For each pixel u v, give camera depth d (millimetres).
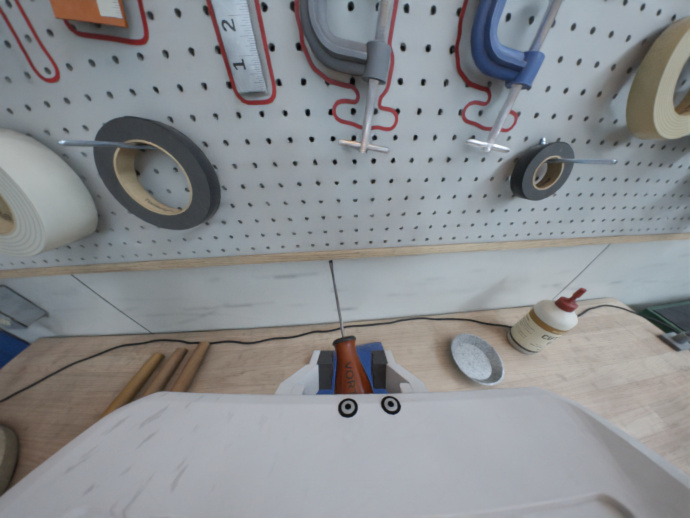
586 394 323
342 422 61
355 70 146
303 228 265
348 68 145
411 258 354
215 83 159
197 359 376
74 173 178
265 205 238
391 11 140
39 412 298
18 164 140
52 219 164
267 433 57
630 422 282
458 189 244
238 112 177
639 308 609
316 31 127
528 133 205
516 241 310
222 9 126
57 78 141
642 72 153
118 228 239
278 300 404
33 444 261
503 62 145
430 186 239
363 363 374
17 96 142
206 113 172
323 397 72
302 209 246
